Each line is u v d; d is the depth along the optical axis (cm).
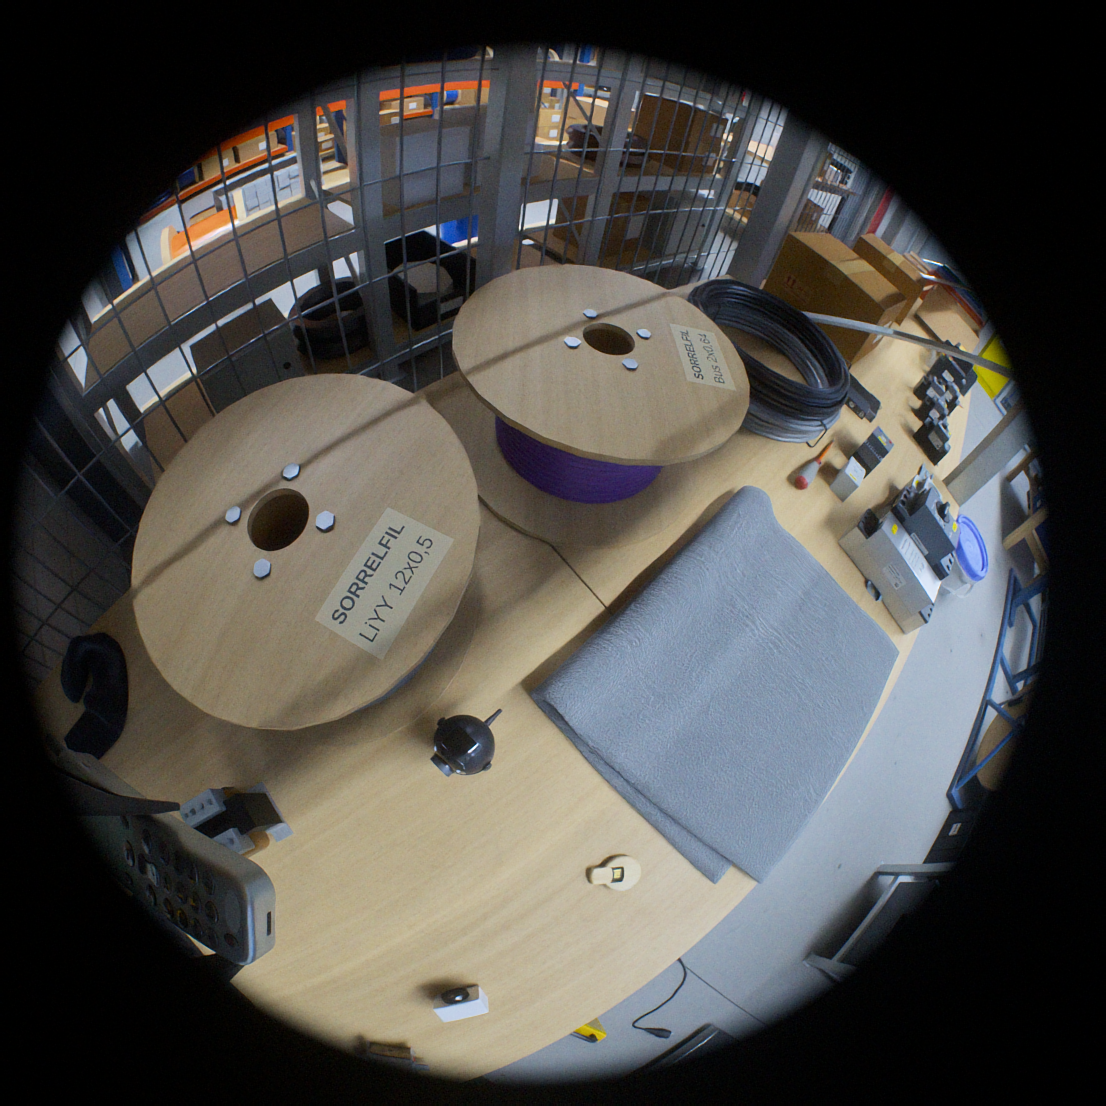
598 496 54.2
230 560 32.0
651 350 45.8
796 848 108.7
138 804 9.9
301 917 34.2
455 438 38.3
